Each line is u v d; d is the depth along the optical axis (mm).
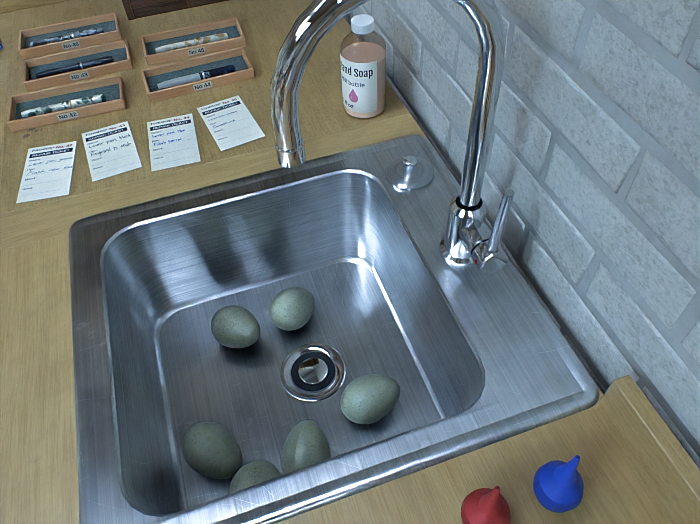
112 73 998
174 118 906
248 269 882
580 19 498
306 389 788
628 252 522
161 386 796
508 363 608
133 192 803
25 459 565
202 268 850
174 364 821
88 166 842
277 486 536
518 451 551
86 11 1144
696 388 485
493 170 727
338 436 744
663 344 510
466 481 535
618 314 561
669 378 514
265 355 825
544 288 685
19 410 598
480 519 475
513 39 602
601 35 478
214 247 830
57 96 951
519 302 657
